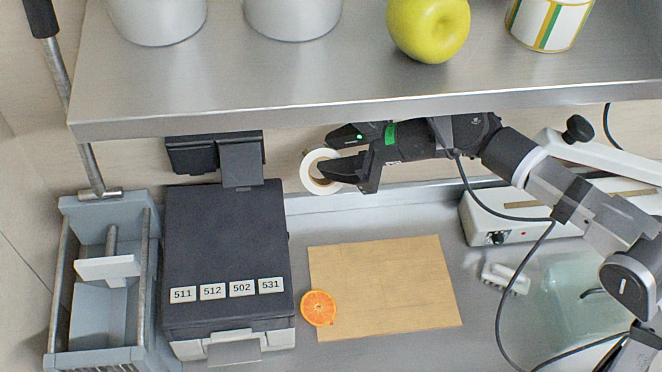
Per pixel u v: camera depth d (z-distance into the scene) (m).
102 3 0.576
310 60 0.544
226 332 0.854
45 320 0.914
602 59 0.563
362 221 1.120
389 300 1.026
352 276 1.049
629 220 0.632
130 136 0.514
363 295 1.029
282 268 0.876
